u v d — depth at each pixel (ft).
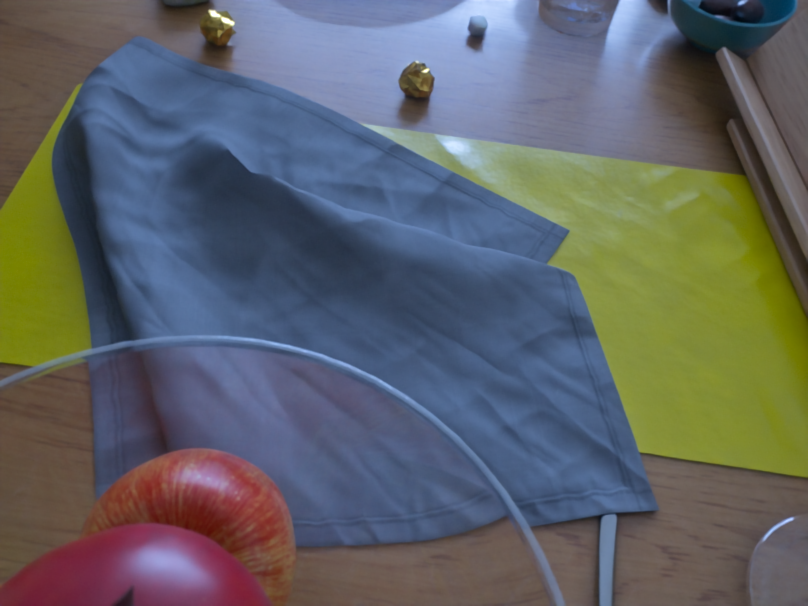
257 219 1.434
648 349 1.346
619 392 1.289
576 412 1.255
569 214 1.526
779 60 1.681
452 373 1.282
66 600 0.585
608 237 1.497
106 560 0.617
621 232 1.507
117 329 1.288
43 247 1.385
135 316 1.257
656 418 1.264
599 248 1.478
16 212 1.430
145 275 1.305
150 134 1.569
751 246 1.510
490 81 1.769
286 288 1.364
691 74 1.837
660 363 1.330
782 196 1.476
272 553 0.835
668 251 1.487
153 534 0.653
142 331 1.242
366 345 1.304
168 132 1.581
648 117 1.731
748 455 1.236
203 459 0.875
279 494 0.947
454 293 1.341
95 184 1.381
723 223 1.543
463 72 1.782
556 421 1.243
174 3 1.830
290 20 1.854
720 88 1.812
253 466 0.954
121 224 1.355
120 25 1.793
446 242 1.381
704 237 1.517
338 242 1.381
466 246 1.389
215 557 0.653
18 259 1.365
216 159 1.454
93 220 1.426
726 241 1.514
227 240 1.421
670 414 1.270
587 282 1.425
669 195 1.580
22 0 1.821
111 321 1.297
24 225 1.412
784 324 1.400
